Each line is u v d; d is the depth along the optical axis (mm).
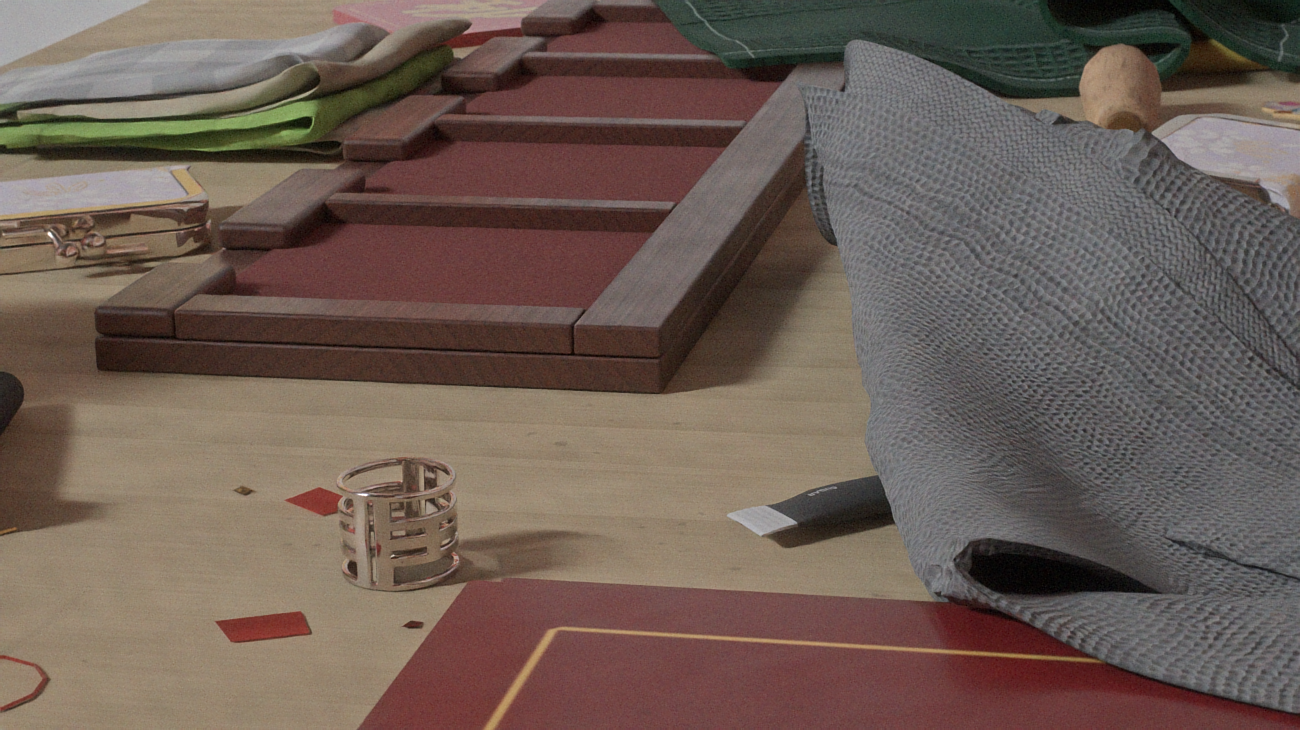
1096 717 378
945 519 450
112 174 760
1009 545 417
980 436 517
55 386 621
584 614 417
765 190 723
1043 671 393
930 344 561
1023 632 407
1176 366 562
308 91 851
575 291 654
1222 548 488
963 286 587
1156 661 389
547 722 380
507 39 939
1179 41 902
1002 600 401
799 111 815
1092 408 550
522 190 754
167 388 618
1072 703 382
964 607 433
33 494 552
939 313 577
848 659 399
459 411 597
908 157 615
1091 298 577
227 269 658
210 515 538
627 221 706
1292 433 545
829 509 518
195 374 628
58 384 623
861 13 951
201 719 446
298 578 504
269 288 663
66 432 589
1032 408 545
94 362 638
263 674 462
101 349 630
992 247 593
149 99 859
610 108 856
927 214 603
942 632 407
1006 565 494
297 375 621
